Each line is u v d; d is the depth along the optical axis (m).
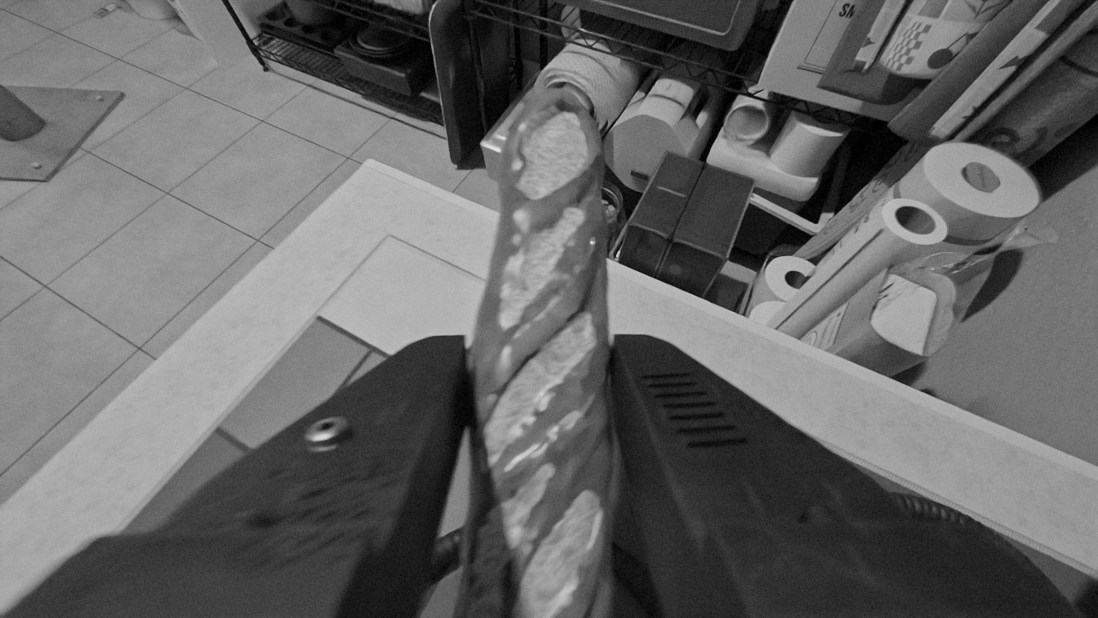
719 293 1.090
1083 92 0.443
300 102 1.464
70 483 0.235
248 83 1.516
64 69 1.557
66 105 1.436
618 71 0.935
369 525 0.053
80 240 1.174
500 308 0.119
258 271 0.304
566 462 0.103
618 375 0.113
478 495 0.102
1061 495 0.232
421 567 0.074
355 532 0.052
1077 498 0.231
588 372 0.112
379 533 0.059
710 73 0.973
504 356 0.111
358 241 0.317
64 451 0.243
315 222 0.325
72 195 1.255
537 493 0.100
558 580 0.094
